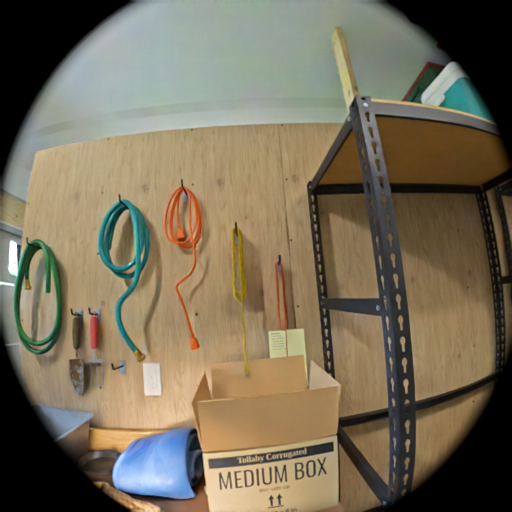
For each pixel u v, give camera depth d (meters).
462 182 0.954
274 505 0.499
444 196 1.018
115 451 0.747
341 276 0.941
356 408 0.865
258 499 0.498
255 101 1.726
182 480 0.554
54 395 0.820
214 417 0.504
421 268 0.960
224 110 1.792
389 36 1.202
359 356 0.896
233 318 0.900
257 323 0.901
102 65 1.249
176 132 1.011
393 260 0.960
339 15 1.102
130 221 0.942
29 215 0.928
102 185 0.961
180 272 0.919
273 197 0.981
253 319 0.903
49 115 1.512
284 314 0.874
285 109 1.830
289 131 1.032
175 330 0.885
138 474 0.562
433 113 0.516
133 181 0.969
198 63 1.366
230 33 1.196
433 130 0.607
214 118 1.868
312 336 0.902
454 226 0.998
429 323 0.926
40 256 0.904
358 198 0.996
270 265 0.937
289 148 1.019
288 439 0.524
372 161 0.478
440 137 0.638
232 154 1.004
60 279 0.894
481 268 0.973
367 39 1.241
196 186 0.975
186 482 0.555
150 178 0.973
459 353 0.910
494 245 0.945
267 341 0.892
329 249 0.956
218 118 1.873
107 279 0.903
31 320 0.861
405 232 0.982
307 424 0.528
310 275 0.937
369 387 0.879
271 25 1.165
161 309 0.895
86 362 0.850
